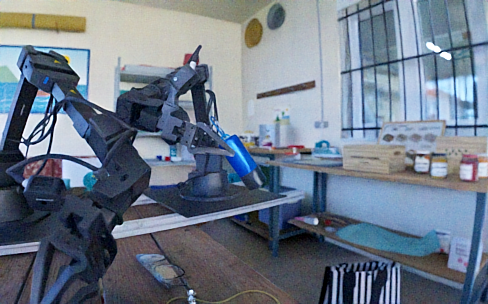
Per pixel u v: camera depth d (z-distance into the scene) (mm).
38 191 280
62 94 404
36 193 281
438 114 1522
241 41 3693
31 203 294
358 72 2203
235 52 3651
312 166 1633
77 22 2499
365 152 1358
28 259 428
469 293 859
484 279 1117
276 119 3040
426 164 1180
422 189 1619
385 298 1098
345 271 1170
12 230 475
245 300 355
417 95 1751
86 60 2713
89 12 2703
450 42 1414
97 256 273
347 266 1226
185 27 3283
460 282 990
